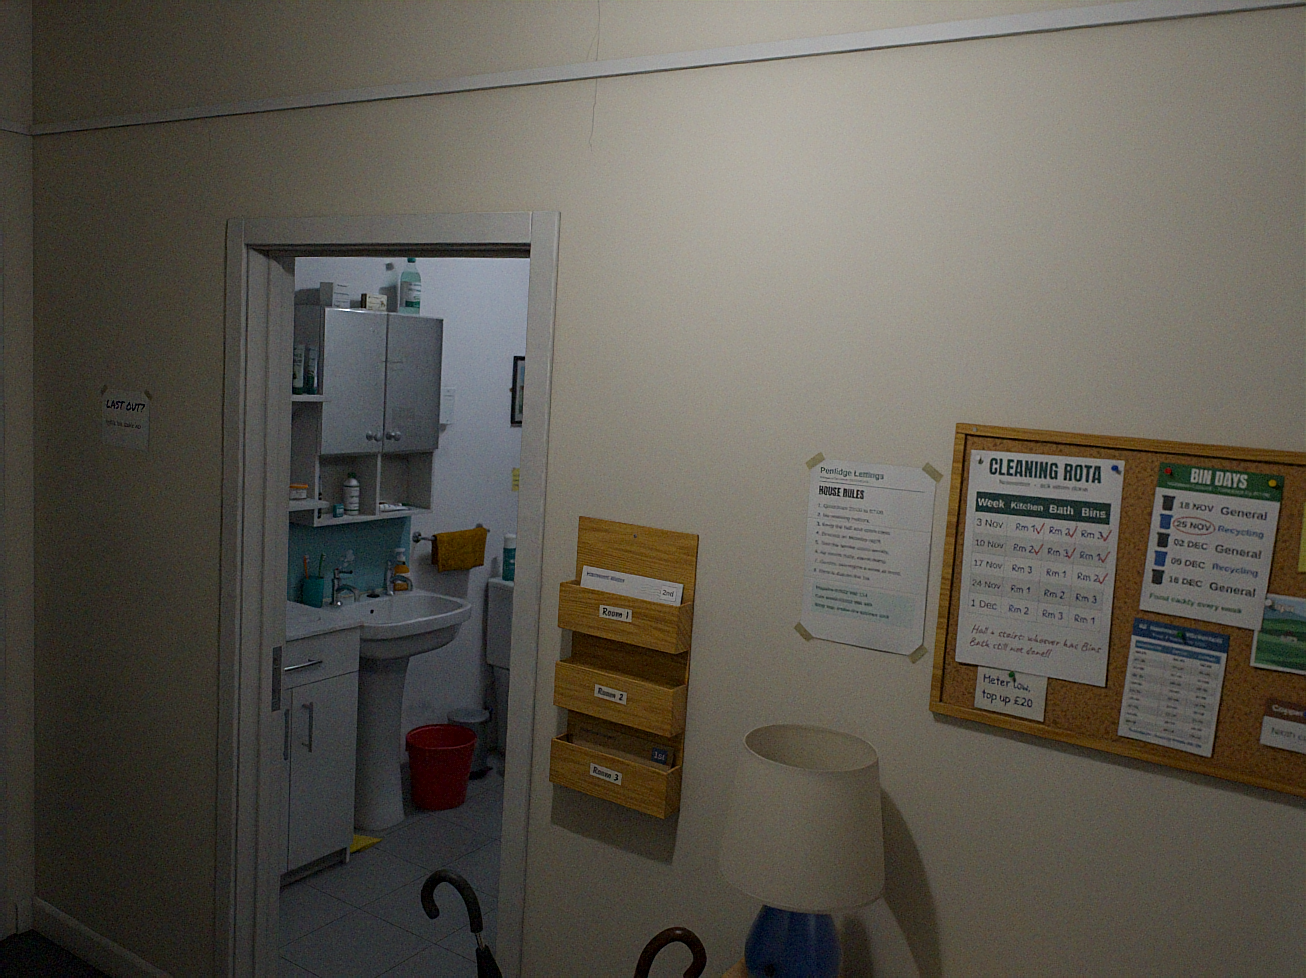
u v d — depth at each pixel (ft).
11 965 10.014
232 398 8.452
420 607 13.925
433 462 13.961
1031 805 5.380
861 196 5.651
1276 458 4.674
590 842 6.889
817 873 5.139
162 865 9.455
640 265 6.411
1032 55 5.152
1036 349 5.228
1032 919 5.413
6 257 9.761
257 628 8.769
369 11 7.465
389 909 11.435
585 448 6.713
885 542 5.695
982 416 5.387
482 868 12.471
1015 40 5.189
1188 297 4.860
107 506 9.557
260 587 8.746
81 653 9.934
